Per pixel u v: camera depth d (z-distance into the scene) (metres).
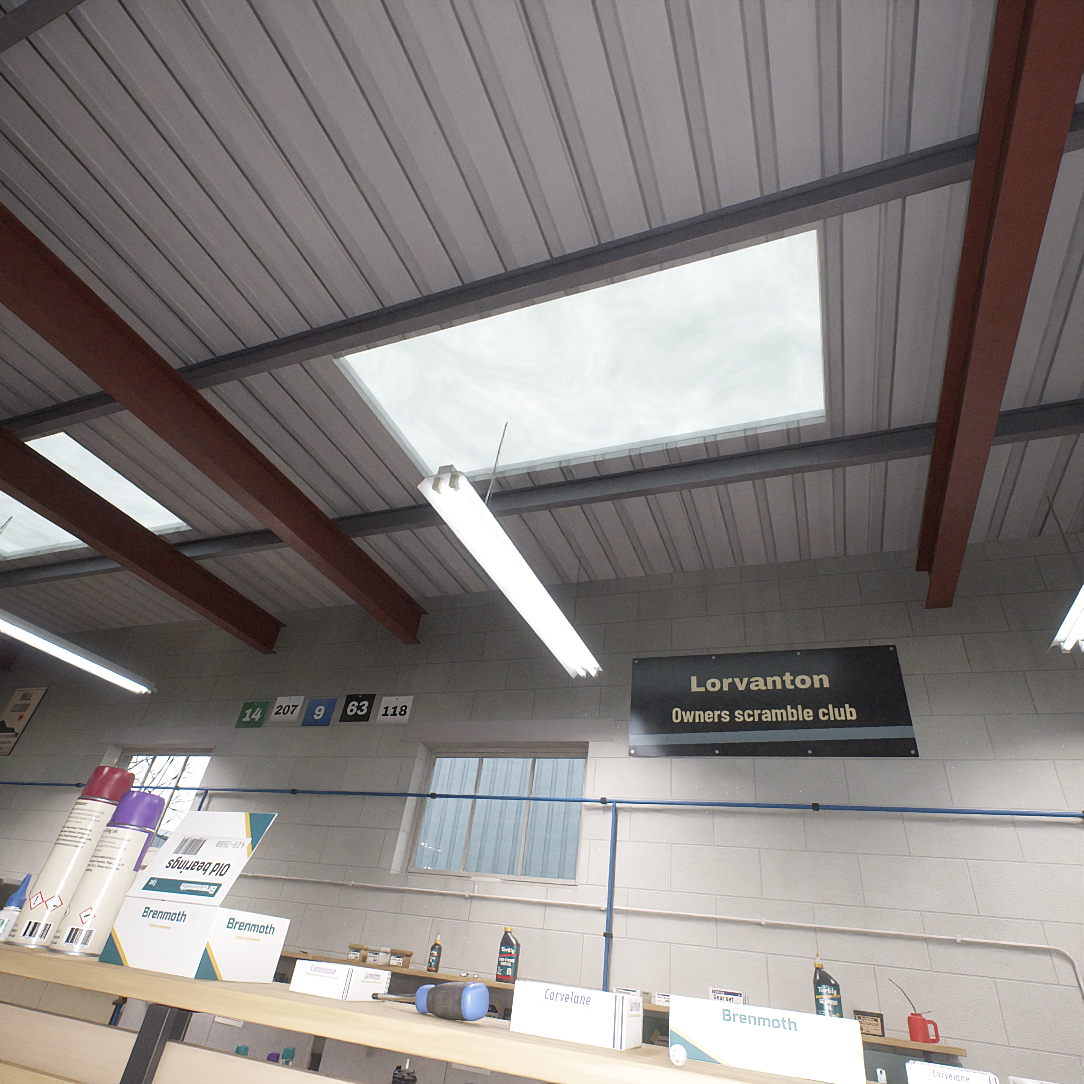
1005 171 1.732
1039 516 3.447
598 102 2.065
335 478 3.876
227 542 4.560
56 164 2.442
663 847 3.370
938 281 2.430
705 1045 0.560
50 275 2.631
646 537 4.016
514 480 3.699
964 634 3.433
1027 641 3.304
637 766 3.661
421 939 3.547
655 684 3.900
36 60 2.150
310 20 1.970
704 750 3.571
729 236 2.227
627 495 3.460
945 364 2.551
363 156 2.289
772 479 3.444
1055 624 3.302
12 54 2.143
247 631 5.080
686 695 3.790
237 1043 3.551
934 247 2.326
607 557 4.254
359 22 1.960
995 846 2.878
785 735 3.462
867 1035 2.510
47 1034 0.691
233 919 0.759
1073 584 3.380
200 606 4.651
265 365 2.974
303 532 3.826
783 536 3.848
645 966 3.098
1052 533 3.550
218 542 4.600
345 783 4.302
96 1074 0.646
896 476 3.319
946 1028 2.604
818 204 2.105
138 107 2.238
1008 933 2.699
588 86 2.031
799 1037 0.543
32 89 2.228
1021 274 1.959
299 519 3.807
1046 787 2.933
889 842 3.028
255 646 5.170
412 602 4.760
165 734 5.179
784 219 2.157
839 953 2.862
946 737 3.190
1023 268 1.943
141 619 6.024
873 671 3.487
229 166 2.373
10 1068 0.670
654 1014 2.977
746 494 3.570
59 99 2.245
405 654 4.754
